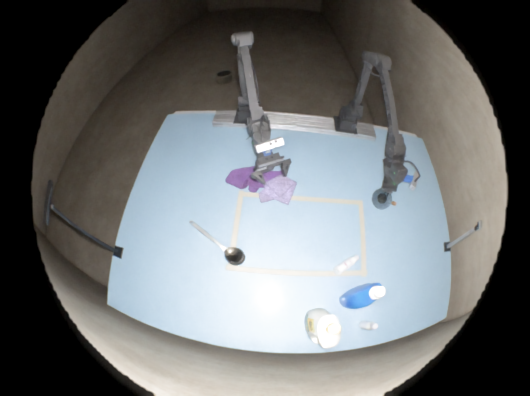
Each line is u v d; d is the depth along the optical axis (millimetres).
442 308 680
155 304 752
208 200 1014
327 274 844
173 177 1078
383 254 878
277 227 951
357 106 1017
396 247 891
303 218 972
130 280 795
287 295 803
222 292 804
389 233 928
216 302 781
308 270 855
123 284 779
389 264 852
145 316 714
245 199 1018
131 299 747
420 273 812
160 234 921
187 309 757
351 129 1188
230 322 740
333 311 761
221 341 693
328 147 1182
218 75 3015
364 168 1115
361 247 899
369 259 870
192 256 877
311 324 602
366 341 672
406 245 892
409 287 783
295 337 709
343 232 937
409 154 1182
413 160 1158
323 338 503
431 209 987
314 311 638
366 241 913
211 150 1165
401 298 761
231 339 701
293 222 963
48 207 360
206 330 715
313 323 588
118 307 711
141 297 760
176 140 1209
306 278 838
